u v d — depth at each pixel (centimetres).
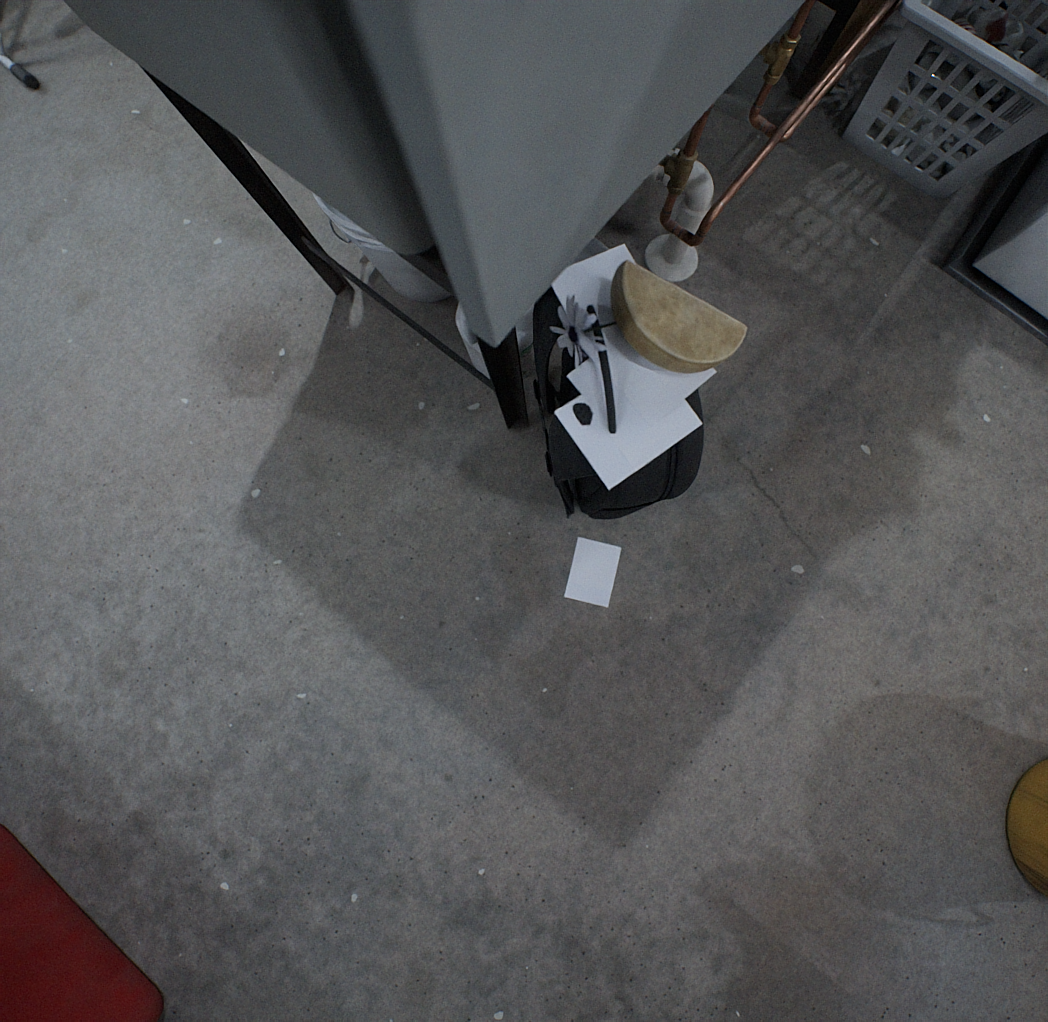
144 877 72.8
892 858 73.4
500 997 70.2
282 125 26.2
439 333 87.9
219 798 74.9
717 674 78.2
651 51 22.0
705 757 76.1
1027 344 87.8
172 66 30.9
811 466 83.9
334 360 87.1
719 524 82.2
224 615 79.7
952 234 91.6
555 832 74.3
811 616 79.7
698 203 72.1
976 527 82.1
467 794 75.2
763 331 88.0
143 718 76.9
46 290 89.6
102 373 86.8
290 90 21.0
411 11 11.0
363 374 86.6
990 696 77.4
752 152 94.4
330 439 84.7
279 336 87.9
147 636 79.1
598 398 38.7
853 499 82.9
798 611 79.8
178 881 72.8
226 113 32.2
